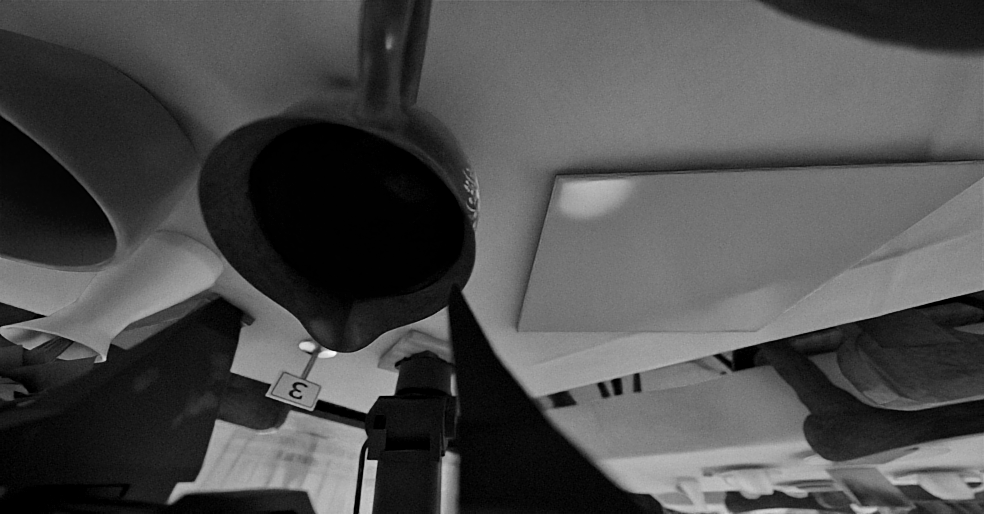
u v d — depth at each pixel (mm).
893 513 722
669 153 167
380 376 426
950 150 160
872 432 501
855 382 337
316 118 74
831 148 162
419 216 203
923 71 134
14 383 134
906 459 651
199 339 97
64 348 167
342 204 189
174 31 132
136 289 191
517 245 224
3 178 151
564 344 337
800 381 620
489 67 139
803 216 187
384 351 366
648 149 165
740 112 150
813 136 157
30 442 66
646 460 821
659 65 136
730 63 134
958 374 308
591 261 224
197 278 224
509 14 124
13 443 64
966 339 322
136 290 191
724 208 184
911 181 167
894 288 247
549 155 170
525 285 259
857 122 151
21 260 147
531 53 134
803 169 164
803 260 216
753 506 1510
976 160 164
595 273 234
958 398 297
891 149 161
